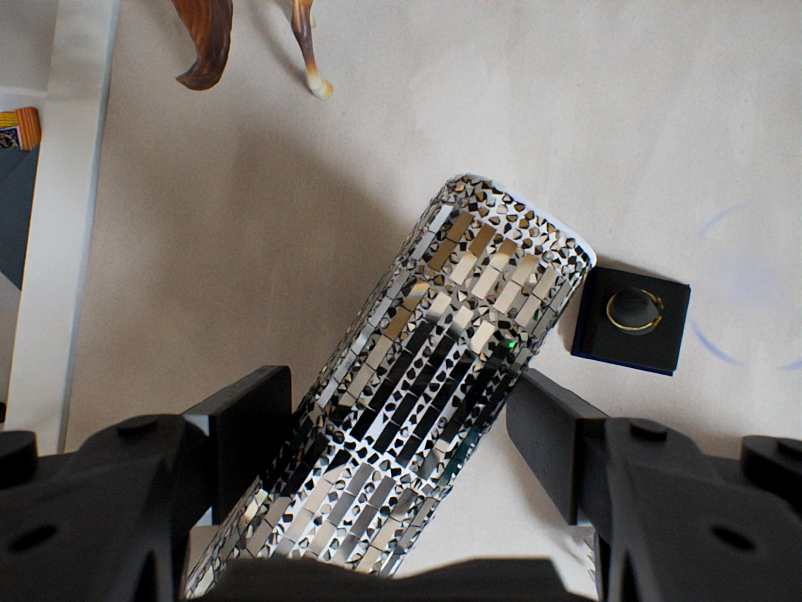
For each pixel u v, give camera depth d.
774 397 0.186
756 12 0.192
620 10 0.193
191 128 0.193
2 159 0.355
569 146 0.191
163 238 0.191
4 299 0.394
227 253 0.191
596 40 0.192
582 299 0.186
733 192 0.189
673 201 0.190
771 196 0.189
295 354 0.189
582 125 0.191
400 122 0.192
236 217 0.191
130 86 0.194
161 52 0.194
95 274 0.191
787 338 0.187
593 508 0.054
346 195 0.191
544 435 0.070
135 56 0.194
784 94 0.191
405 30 0.193
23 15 0.286
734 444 0.186
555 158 0.191
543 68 0.192
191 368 0.189
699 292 0.188
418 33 0.193
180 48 0.194
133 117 0.193
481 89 0.192
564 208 0.190
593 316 0.178
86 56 0.194
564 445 0.061
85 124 0.193
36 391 0.190
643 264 0.189
